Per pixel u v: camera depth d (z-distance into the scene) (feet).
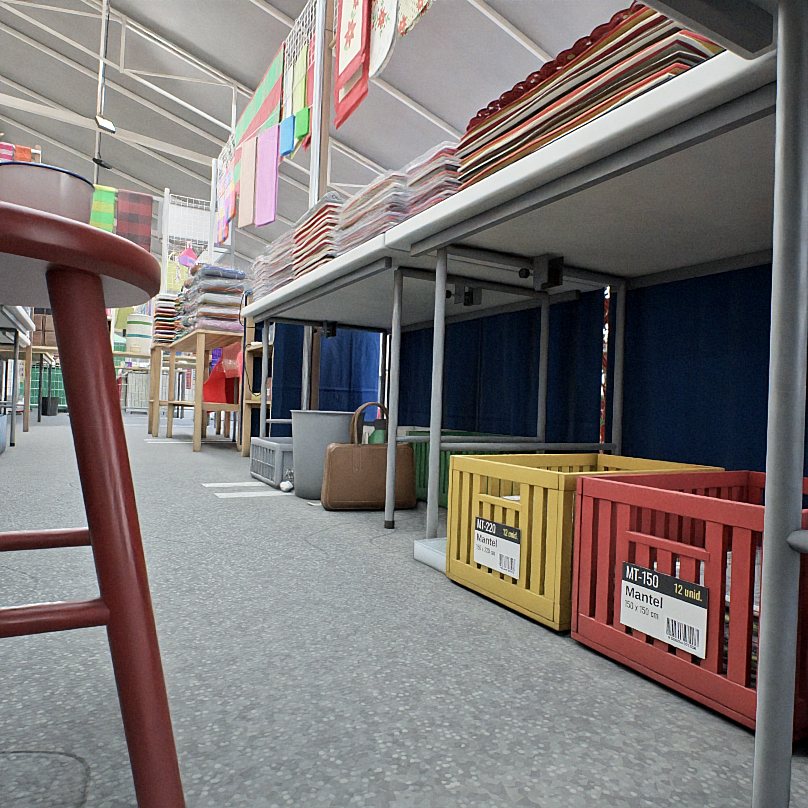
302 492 6.572
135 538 1.343
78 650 2.459
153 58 17.246
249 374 11.136
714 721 2.072
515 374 7.029
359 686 2.246
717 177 3.011
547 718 2.059
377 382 10.306
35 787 1.587
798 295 1.453
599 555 2.610
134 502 1.370
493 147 3.477
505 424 7.162
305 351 9.478
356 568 3.865
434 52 13.734
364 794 1.619
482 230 3.776
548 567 2.892
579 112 2.906
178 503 5.980
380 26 8.082
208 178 24.475
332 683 2.262
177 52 16.496
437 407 4.329
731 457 4.646
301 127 10.007
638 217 3.679
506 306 6.891
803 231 1.453
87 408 1.325
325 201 6.011
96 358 1.350
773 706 1.455
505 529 3.174
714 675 2.102
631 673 2.440
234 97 17.057
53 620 1.244
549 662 2.522
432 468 4.329
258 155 11.017
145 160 24.460
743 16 1.697
